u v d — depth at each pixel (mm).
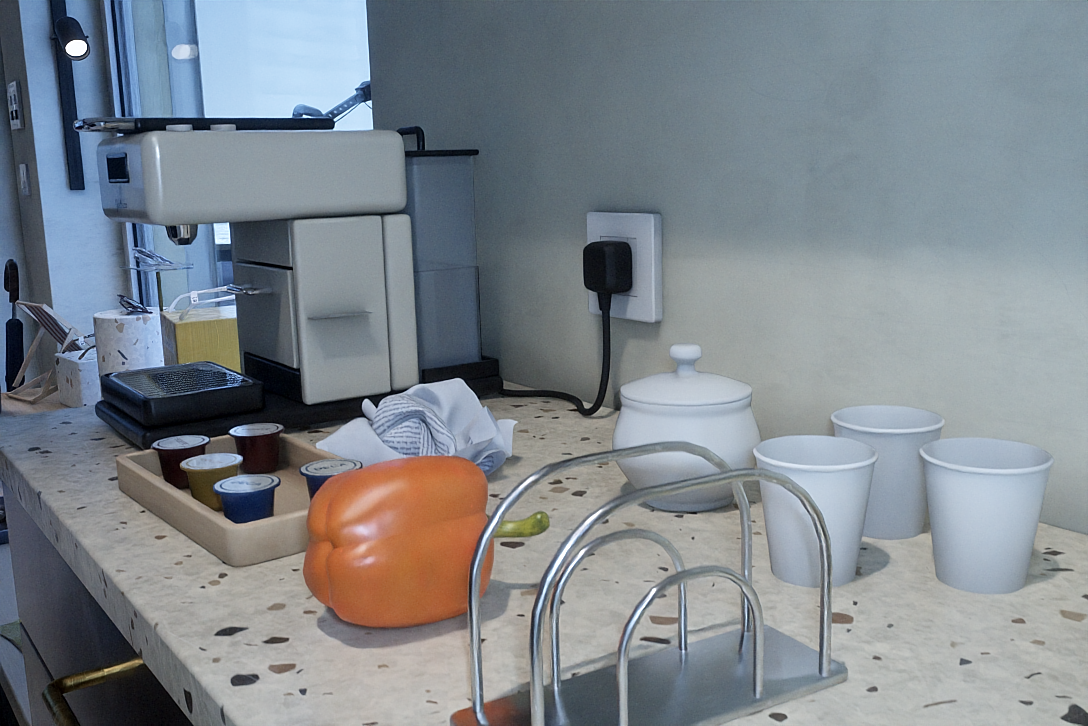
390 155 857
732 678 417
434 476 465
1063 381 577
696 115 778
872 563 541
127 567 565
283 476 713
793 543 510
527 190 964
